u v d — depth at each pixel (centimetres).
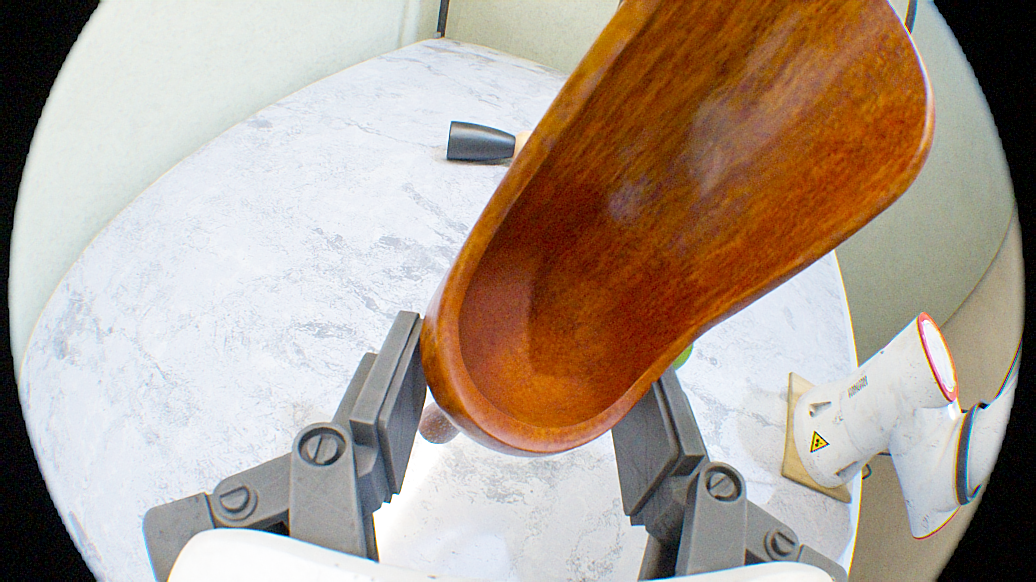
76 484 14.9
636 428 9.2
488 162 59.6
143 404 25.8
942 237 72.1
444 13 93.4
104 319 28.8
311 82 75.2
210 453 26.0
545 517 30.1
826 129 5.3
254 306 36.5
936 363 20.8
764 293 6.7
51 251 25.7
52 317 24.1
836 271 66.2
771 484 34.5
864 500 95.4
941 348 22.8
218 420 28.2
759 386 42.8
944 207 66.2
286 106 62.9
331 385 33.6
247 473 5.7
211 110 53.5
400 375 8.0
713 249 7.9
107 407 23.3
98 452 19.7
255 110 64.5
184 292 35.0
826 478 32.8
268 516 5.1
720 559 5.0
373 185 51.6
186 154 52.8
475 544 27.6
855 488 34.9
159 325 31.5
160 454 23.7
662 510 7.1
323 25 67.1
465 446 33.0
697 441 7.2
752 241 7.1
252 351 33.4
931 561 31.9
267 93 65.0
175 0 29.5
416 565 25.5
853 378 32.9
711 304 7.8
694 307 8.2
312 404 32.0
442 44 95.5
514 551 27.8
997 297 47.6
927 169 65.1
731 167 7.1
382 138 59.4
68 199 27.4
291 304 37.8
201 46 42.3
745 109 6.3
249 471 5.7
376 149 57.2
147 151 43.1
